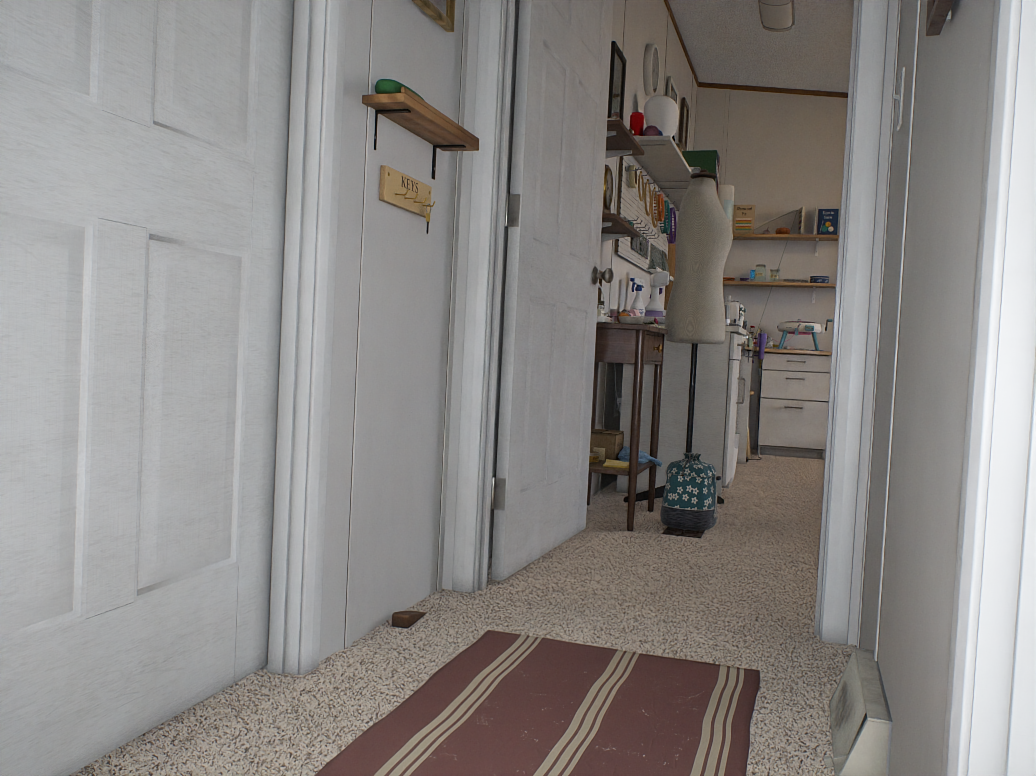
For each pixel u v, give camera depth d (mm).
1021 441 778
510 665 1849
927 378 1215
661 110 4492
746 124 6699
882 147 2071
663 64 5296
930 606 1065
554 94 2663
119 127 1302
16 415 1164
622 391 4260
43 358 1200
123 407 1344
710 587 2576
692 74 6492
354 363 1888
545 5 2534
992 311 787
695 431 4161
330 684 1712
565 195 2818
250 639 1696
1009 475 781
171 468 1458
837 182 6516
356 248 1866
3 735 1171
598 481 4260
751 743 1545
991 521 786
